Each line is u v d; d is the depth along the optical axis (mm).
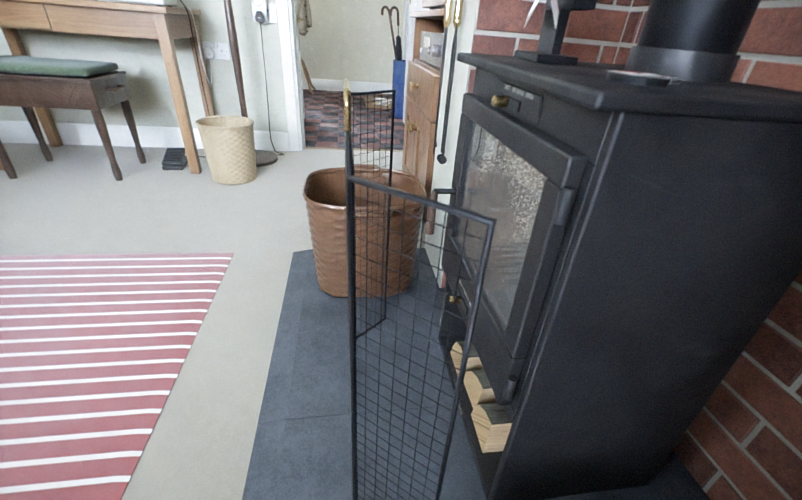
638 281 467
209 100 2252
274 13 2139
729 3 473
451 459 789
